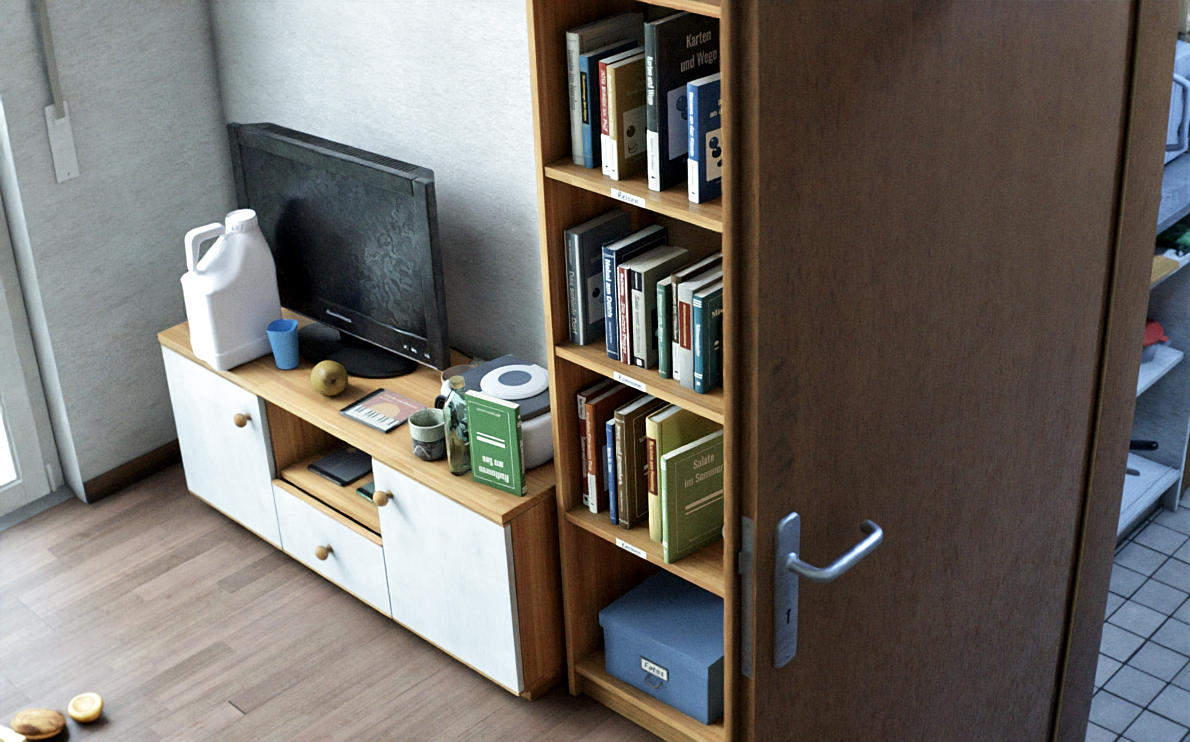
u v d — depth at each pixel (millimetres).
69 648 3562
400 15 3411
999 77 1991
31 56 3604
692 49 2640
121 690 3427
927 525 2215
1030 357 2296
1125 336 2547
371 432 3370
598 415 3051
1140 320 2574
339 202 3469
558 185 2858
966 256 2065
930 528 2225
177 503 4086
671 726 3206
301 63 3731
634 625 3190
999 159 2053
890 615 2217
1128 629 3480
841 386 1933
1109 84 2227
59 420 4022
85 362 3971
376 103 3586
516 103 3258
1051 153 2156
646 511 3111
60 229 3803
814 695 2127
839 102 1751
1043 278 2250
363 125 3651
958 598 2365
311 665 3491
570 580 3235
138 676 3469
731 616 1963
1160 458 3842
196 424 3858
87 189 3825
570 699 3364
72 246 3843
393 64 3491
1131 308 2531
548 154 2816
